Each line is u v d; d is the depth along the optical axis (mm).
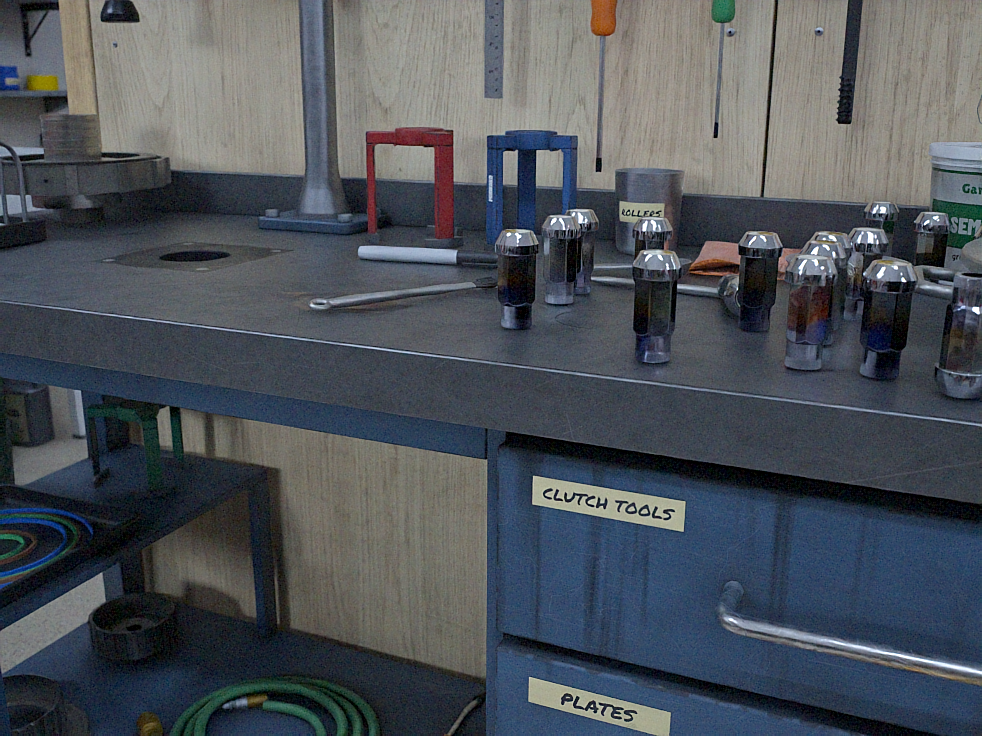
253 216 1156
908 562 495
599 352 570
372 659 1239
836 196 908
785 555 521
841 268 576
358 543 1244
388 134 938
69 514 1089
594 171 998
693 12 919
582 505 564
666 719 576
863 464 478
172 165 1216
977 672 455
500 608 606
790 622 530
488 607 637
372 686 1183
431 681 1194
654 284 532
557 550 578
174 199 1203
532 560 587
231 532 1331
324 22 1002
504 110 1021
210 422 1296
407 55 1050
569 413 536
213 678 1195
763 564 528
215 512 1334
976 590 485
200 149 1193
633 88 960
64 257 877
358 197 1095
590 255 719
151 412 1156
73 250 915
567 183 877
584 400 531
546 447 575
